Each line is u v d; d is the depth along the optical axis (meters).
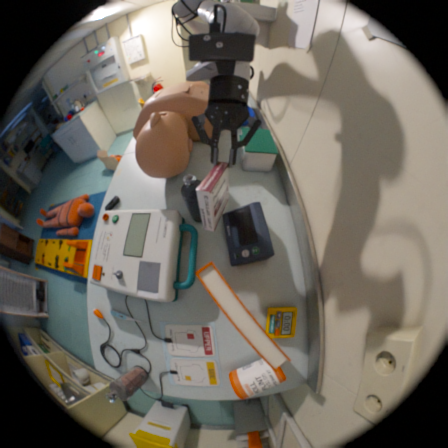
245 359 0.260
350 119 0.152
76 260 1.003
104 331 0.257
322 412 0.101
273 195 0.446
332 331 0.211
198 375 0.234
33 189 1.663
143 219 0.327
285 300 0.322
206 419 0.506
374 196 0.144
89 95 1.037
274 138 0.482
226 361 0.257
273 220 0.411
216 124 0.223
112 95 1.248
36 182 1.622
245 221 0.355
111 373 0.194
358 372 0.096
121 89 1.224
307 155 0.318
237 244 0.347
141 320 0.290
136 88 1.308
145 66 1.035
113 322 0.275
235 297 0.141
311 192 0.326
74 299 0.893
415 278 0.067
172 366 0.240
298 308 0.312
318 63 0.154
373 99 0.089
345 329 0.175
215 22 0.053
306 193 0.350
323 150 0.251
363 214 0.170
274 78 0.375
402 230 0.096
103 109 1.392
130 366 0.222
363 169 0.157
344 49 0.075
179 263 0.339
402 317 0.069
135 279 0.267
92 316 0.269
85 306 0.890
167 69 1.178
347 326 0.173
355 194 0.184
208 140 0.247
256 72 0.537
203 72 0.151
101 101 1.247
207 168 0.487
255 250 0.319
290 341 0.276
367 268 0.157
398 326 0.069
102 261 0.277
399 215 0.101
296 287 0.335
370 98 0.094
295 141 0.363
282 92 0.356
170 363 0.244
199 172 0.479
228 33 0.059
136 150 0.294
